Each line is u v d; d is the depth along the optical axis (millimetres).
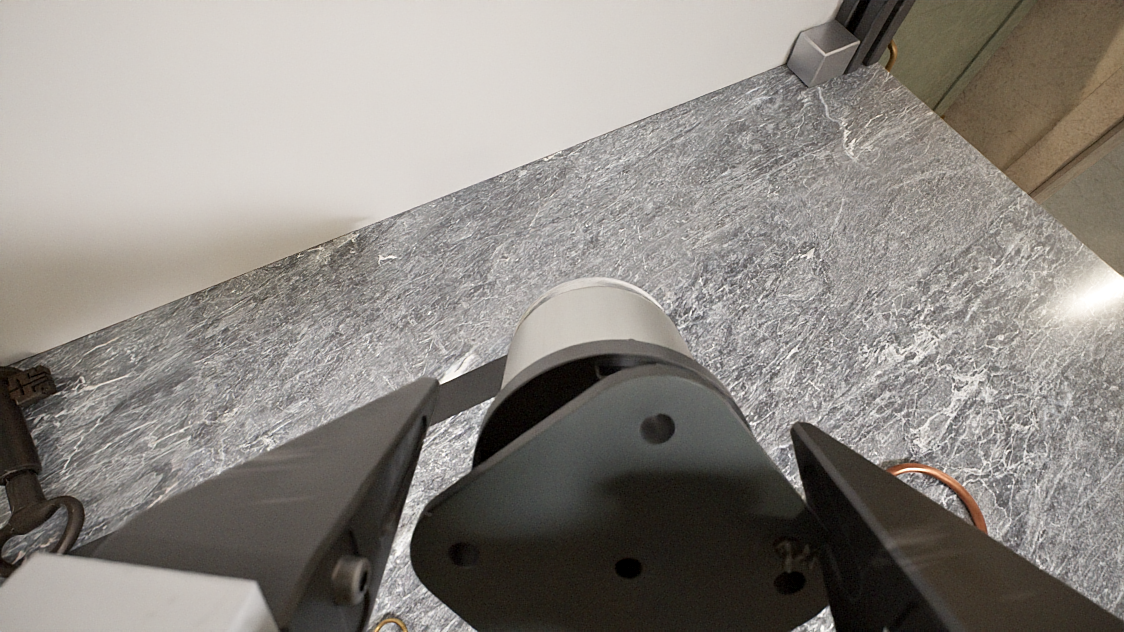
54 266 334
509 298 394
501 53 348
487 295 396
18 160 273
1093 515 311
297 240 408
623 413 83
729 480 88
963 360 357
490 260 410
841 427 340
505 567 95
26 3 224
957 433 335
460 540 93
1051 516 312
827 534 92
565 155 455
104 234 331
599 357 106
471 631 298
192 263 382
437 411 356
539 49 359
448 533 92
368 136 357
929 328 369
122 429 360
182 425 360
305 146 342
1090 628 63
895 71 926
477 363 371
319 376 372
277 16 270
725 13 407
